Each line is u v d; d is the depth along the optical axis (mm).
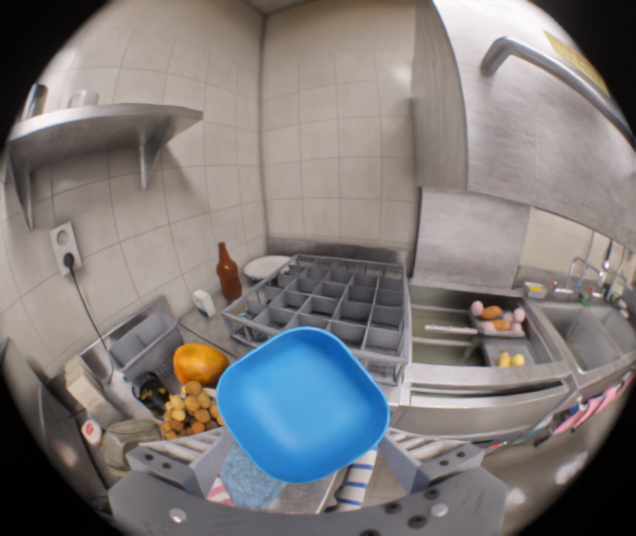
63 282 186
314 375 138
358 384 125
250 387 128
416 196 766
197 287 694
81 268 247
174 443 51
